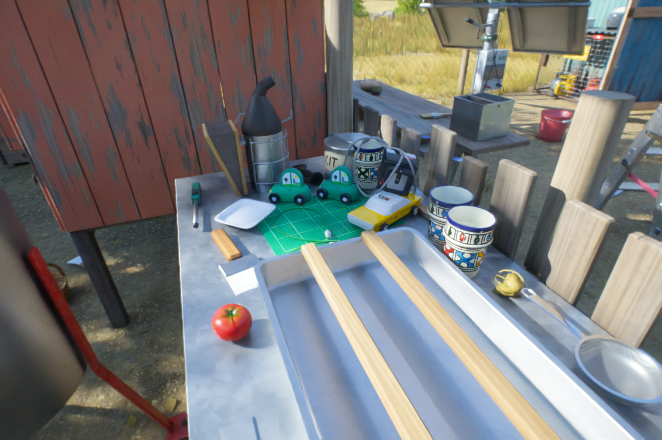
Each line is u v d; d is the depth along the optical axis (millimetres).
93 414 1319
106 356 1533
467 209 674
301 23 1312
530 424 373
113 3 1104
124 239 2281
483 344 546
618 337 560
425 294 537
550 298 628
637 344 537
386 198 819
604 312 573
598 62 4890
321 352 540
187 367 527
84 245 1435
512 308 610
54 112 1182
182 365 1487
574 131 635
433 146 901
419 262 702
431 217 725
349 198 903
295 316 602
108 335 1629
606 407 405
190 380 509
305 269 675
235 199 963
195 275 702
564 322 543
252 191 1000
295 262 662
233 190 1008
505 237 738
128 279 1953
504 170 704
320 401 475
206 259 744
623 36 3811
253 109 900
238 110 1378
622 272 535
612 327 566
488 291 646
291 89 1418
